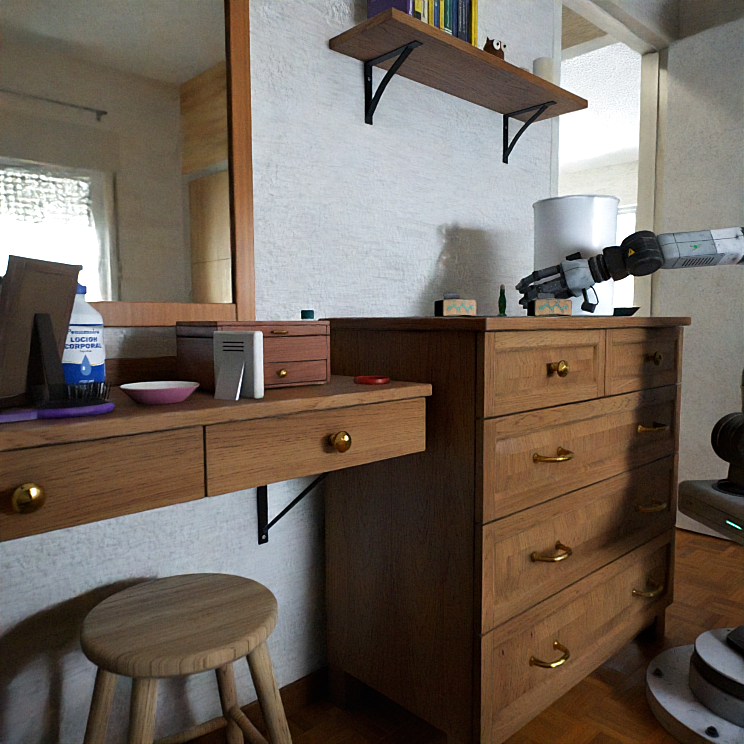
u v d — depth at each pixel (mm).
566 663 1372
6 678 1029
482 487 1112
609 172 7083
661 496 1660
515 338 1152
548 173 2045
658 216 2706
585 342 1331
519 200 1943
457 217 1744
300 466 952
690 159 2549
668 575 1727
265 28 1290
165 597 1023
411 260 1628
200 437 835
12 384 836
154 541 1191
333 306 1458
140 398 856
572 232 1426
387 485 1287
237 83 1227
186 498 826
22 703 1048
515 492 1184
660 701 1397
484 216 1827
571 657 1387
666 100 2653
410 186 1609
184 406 850
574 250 1428
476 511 1126
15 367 832
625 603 1546
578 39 2992
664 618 1774
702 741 1281
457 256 1754
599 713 1430
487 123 1811
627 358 1474
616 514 1483
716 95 2461
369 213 1518
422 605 1236
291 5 1330
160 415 785
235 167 1235
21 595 1037
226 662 866
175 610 978
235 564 1317
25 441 681
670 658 1573
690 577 2178
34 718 1062
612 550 1478
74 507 729
